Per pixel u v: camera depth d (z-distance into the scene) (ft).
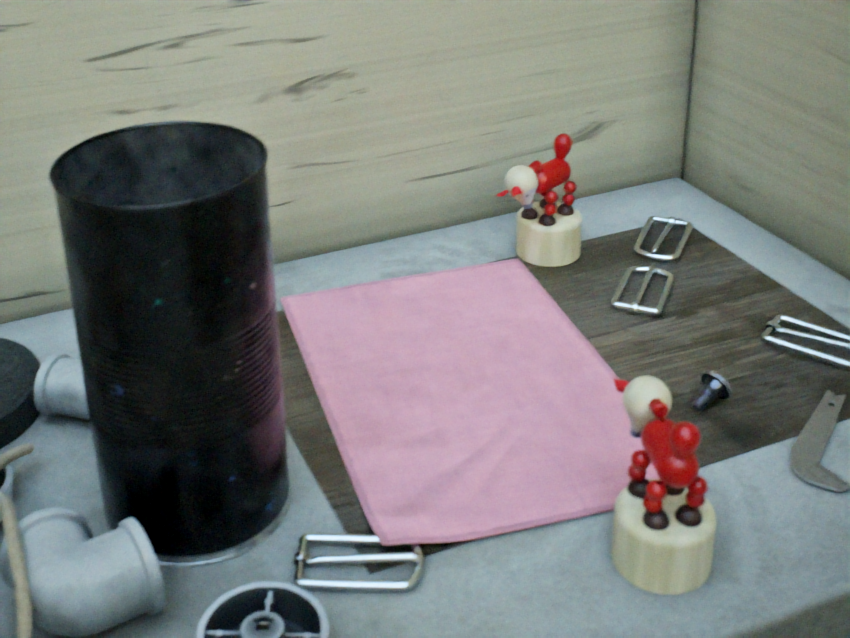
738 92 2.897
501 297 2.582
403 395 2.245
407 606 1.745
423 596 1.763
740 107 2.900
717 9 2.917
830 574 1.773
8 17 2.350
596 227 2.904
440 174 2.897
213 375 1.715
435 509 1.934
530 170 2.603
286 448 1.961
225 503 1.809
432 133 2.844
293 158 2.721
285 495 1.941
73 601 1.636
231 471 1.793
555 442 2.091
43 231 2.547
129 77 2.495
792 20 2.668
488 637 1.683
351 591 1.777
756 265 2.693
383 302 2.580
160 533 1.816
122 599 1.663
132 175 1.894
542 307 2.536
